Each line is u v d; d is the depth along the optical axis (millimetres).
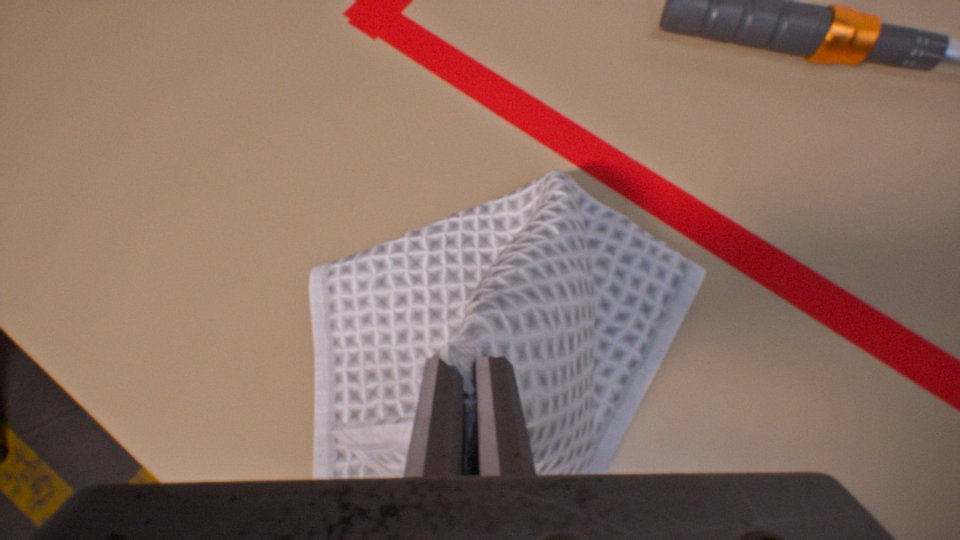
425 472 82
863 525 58
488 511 59
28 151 307
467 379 121
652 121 297
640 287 257
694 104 299
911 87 297
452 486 63
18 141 310
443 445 90
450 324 256
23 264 287
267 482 64
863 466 241
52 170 303
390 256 261
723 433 247
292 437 254
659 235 277
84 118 313
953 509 234
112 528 58
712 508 60
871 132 289
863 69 301
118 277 282
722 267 270
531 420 154
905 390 249
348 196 291
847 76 300
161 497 62
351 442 171
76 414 1004
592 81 306
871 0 315
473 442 118
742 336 260
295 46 322
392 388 256
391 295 256
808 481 64
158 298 278
